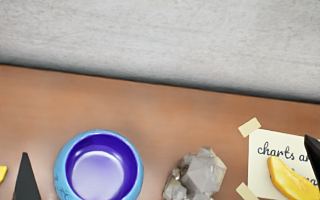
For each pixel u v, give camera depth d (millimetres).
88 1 470
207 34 525
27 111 576
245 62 591
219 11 478
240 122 643
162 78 649
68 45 564
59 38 548
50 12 493
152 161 591
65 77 605
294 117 668
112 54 583
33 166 553
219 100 648
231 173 611
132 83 625
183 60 592
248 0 457
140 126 605
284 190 606
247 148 631
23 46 571
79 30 527
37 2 475
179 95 636
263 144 638
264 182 617
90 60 602
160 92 631
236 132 636
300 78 632
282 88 668
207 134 624
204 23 502
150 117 613
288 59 578
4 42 563
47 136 571
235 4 465
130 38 541
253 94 694
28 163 135
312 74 618
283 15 481
